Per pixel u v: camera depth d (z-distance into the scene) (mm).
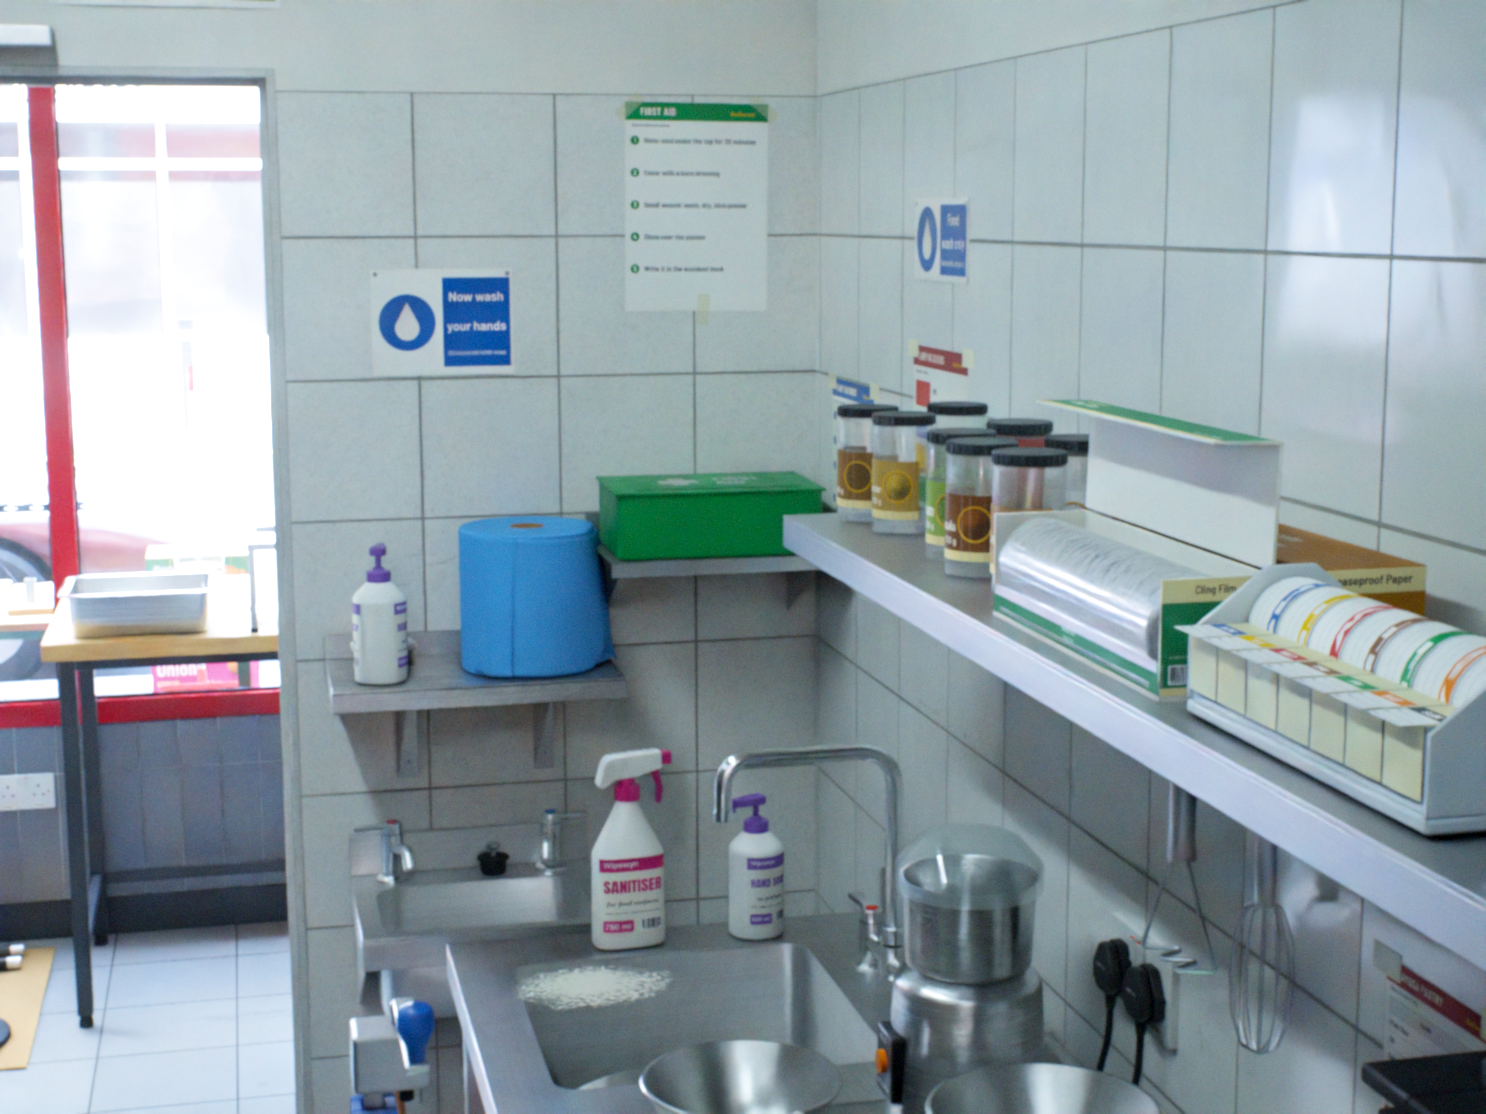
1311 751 1275
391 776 3124
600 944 2741
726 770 2494
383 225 3002
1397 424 1586
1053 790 2299
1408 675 1239
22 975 5200
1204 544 1580
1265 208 1776
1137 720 1454
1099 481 1770
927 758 2724
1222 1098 1921
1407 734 1162
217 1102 4470
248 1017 4941
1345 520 1667
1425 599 1558
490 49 3000
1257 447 1497
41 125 5203
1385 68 1583
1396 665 1253
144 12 2887
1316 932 1738
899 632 2820
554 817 3129
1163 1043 2023
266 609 4938
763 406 3168
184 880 5544
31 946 5423
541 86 3024
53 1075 4612
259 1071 4630
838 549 2173
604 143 3055
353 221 2991
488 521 3045
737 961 2758
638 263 3091
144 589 5003
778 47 3093
